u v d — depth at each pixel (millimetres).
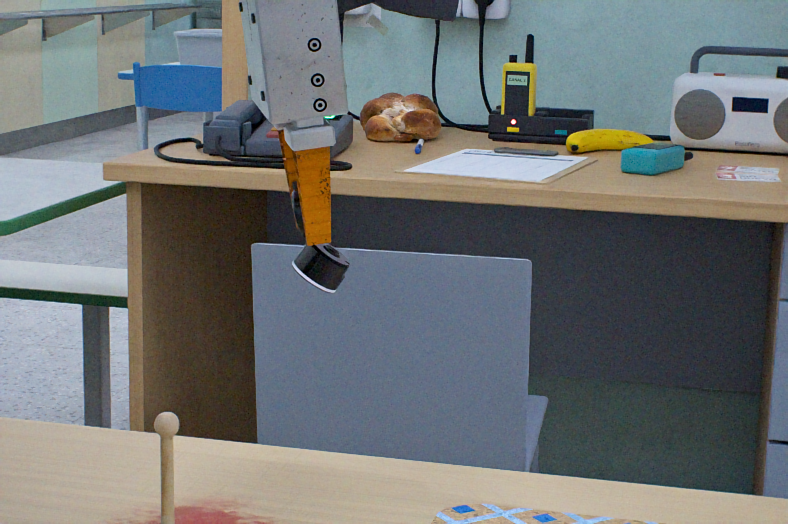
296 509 890
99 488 917
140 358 2232
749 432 2699
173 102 4923
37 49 7853
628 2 2604
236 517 874
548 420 2787
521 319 1730
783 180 2118
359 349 1782
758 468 2344
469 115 2712
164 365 2317
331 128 871
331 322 1778
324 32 858
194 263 2413
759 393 2681
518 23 2658
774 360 1989
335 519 876
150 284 2238
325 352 1792
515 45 2667
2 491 908
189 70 4872
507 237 2659
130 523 862
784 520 890
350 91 2758
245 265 2664
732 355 2601
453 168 2127
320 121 874
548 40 2651
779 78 2389
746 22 2562
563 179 2075
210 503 897
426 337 1760
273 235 2767
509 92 2495
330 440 1829
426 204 2683
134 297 2215
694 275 2590
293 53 858
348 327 1776
